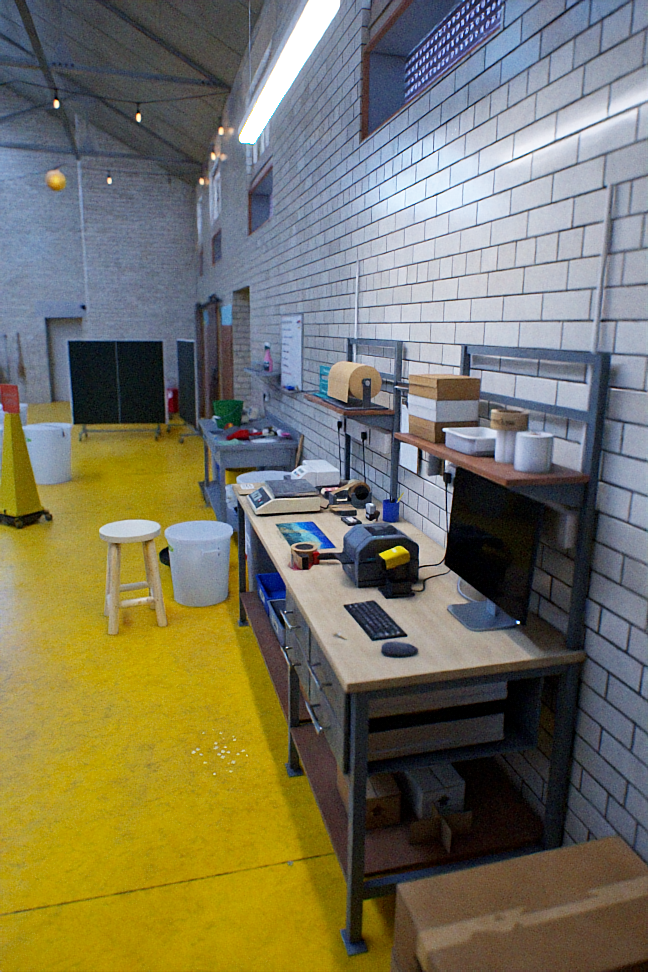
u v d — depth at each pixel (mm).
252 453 5437
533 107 2101
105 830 2462
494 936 1430
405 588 2355
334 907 2144
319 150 4548
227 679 3544
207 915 2107
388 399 3496
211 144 9940
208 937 2030
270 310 6546
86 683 3483
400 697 1920
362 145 3691
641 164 1664
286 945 2007
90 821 2506
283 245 5819
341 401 3537
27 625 4148
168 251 14626
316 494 3389
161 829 2472
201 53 7857
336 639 2027
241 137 3127
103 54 9556
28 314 15630
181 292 14888
